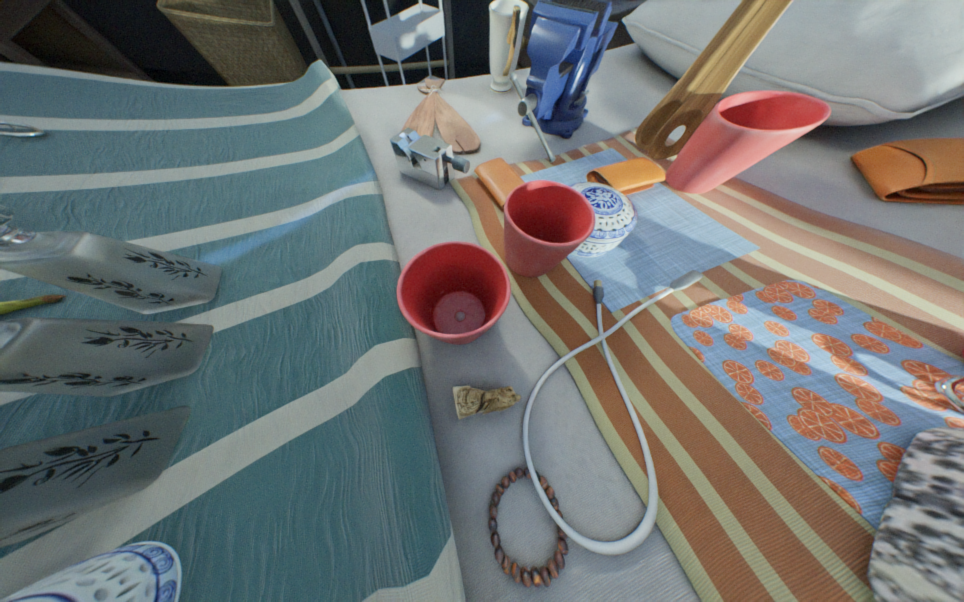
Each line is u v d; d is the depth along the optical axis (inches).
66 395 9.48
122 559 7.03
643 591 7.28
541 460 8.45
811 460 8.81
